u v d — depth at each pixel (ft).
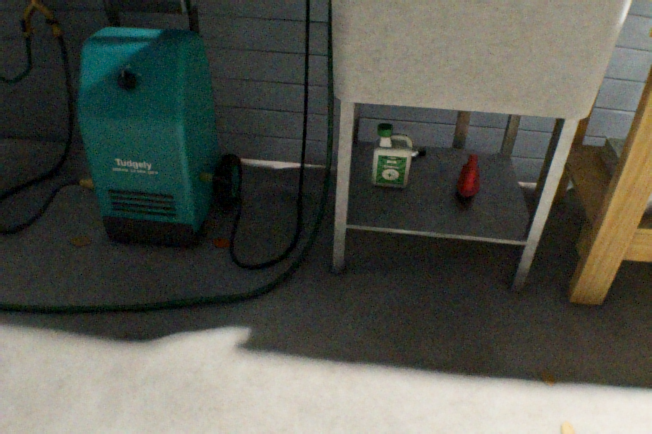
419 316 4.358
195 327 4.195
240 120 6.037
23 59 5.899
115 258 4.825
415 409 3.656
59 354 3.923
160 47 4.167
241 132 6.126
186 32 4.405
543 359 4.027
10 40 5.774
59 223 5.213
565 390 3.794
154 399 3.654
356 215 4.524
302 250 4.990
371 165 5.203
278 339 4.121
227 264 4.803
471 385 3.826
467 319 4.346
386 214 4.548
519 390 3.796
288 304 4.423
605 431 3.503
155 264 4.776
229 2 5.280
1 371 3.752
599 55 3.260
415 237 5.199
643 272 4.858
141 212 4.724
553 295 4.597
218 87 5.832
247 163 6.241
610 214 3.963
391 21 3.297
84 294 4.444
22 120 6.388
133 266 4.746
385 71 3.506
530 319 4.363
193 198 4.648
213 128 5.020
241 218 5.368
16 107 6.288
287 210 5.502
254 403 3.659
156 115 4.203
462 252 5.035
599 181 4.714
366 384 3.811
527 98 3.504
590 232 4.228
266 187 5.840
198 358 3.953
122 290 4.500
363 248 5.039
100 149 4.416
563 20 3.158
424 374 3.895
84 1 5.430
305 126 5.560
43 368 3.808
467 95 3.543
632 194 3.840
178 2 4.328
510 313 4.413
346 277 4.708
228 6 5.304
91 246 4.949
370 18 3.301
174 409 3.597
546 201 4.057
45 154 6.277
